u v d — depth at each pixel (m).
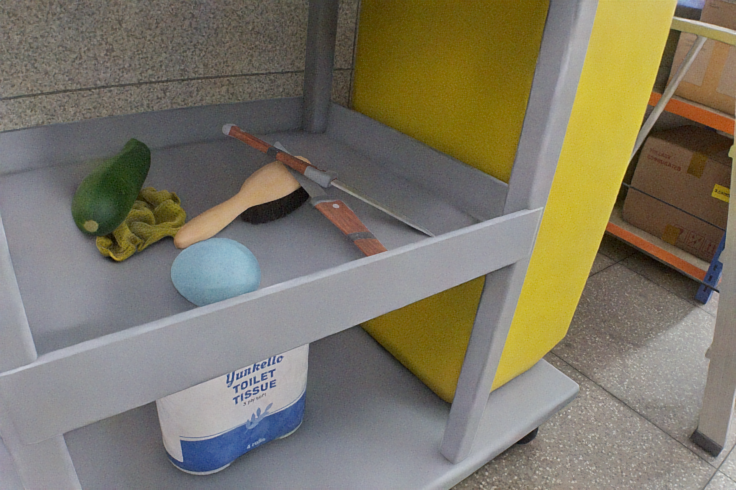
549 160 0.539
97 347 0.310
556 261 0.763
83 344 0.309
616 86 0.646
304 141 0.822
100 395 0.326
